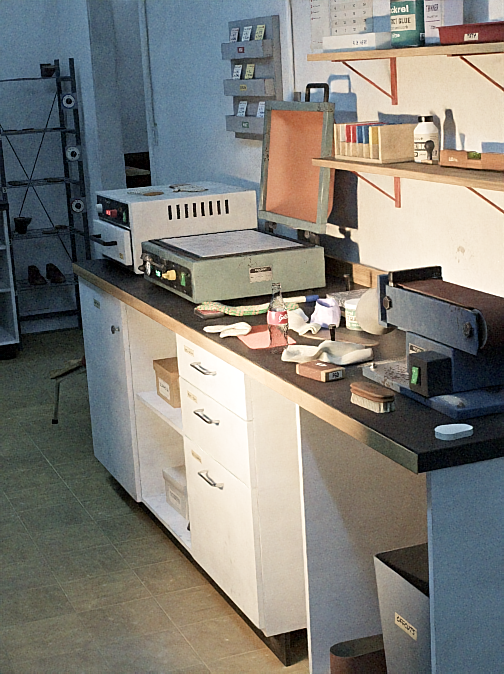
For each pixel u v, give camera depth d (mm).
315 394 2670
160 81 5672
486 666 2404
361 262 3953
